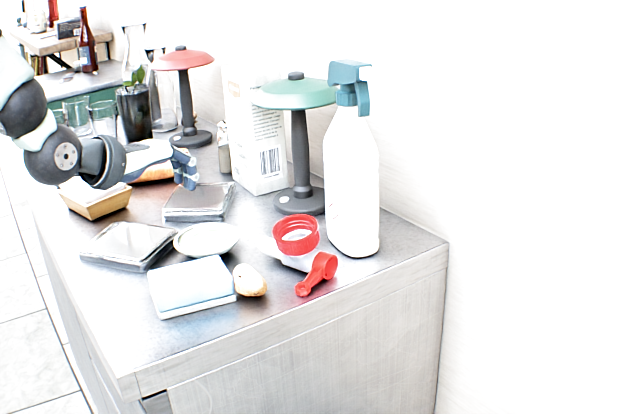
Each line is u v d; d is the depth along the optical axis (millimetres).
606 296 628
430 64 785
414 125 848
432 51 775
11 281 2524
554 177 658
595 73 571
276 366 730
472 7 692
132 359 631
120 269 820
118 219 977
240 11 1200
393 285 805
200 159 1229
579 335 676
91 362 1138
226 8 1250
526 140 681
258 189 1033
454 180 808
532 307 738
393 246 845
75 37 2067
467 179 786
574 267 663
